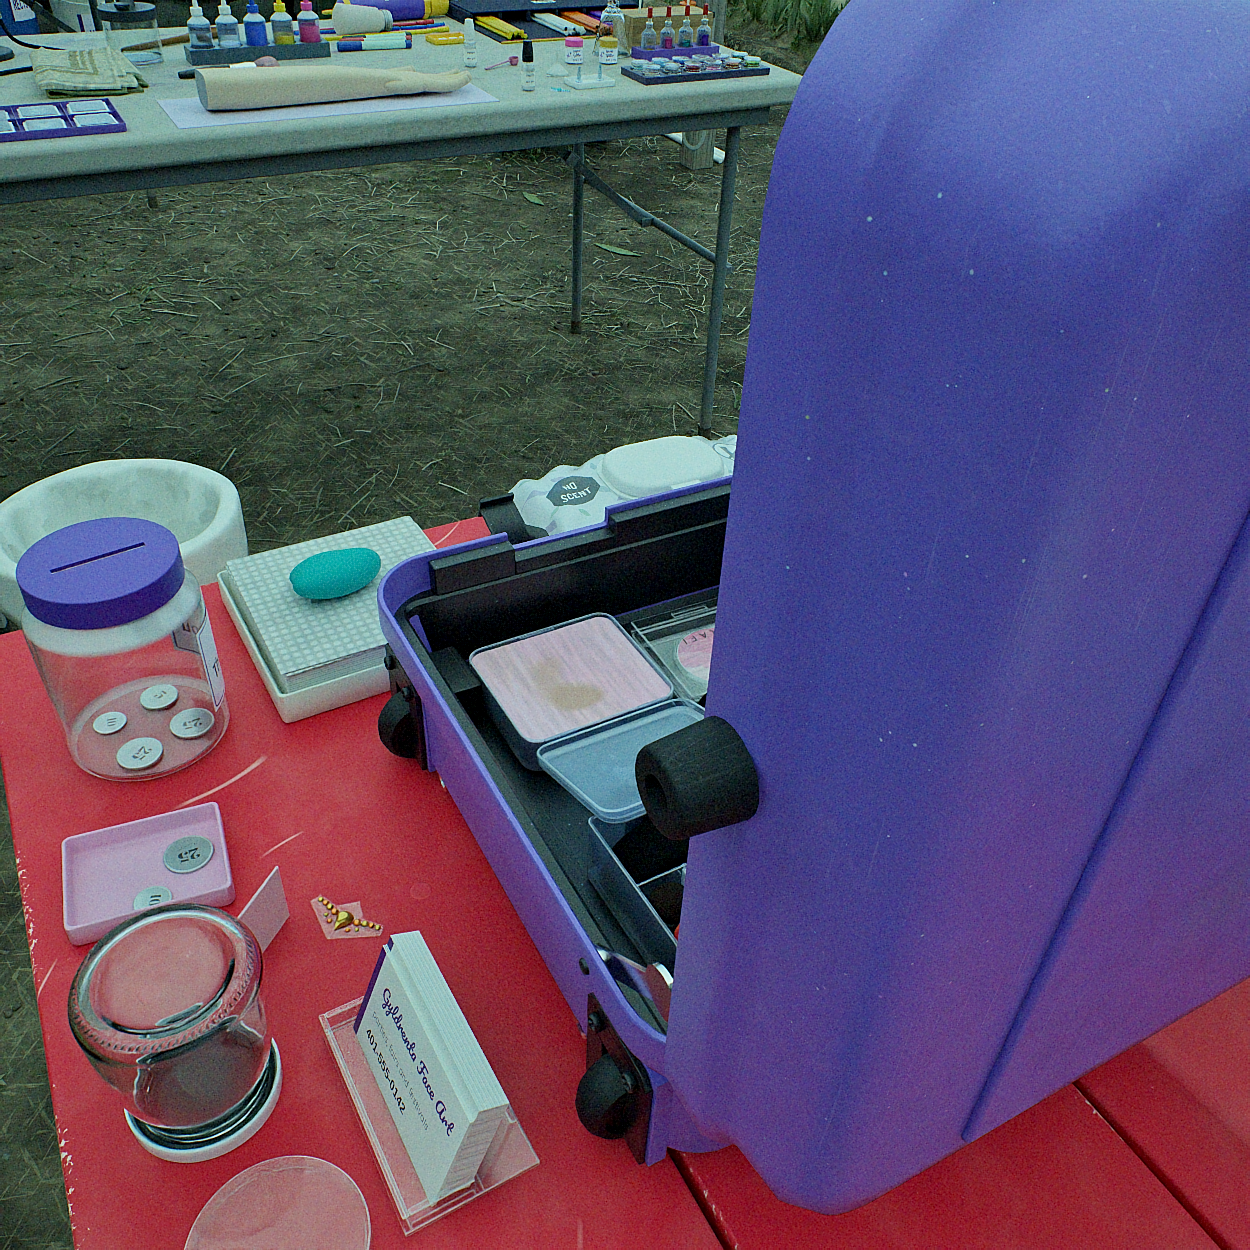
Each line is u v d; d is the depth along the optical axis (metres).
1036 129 0.152
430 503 2.215
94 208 3.490
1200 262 0.153
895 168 0.165
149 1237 0.422
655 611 0.699
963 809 0.216
